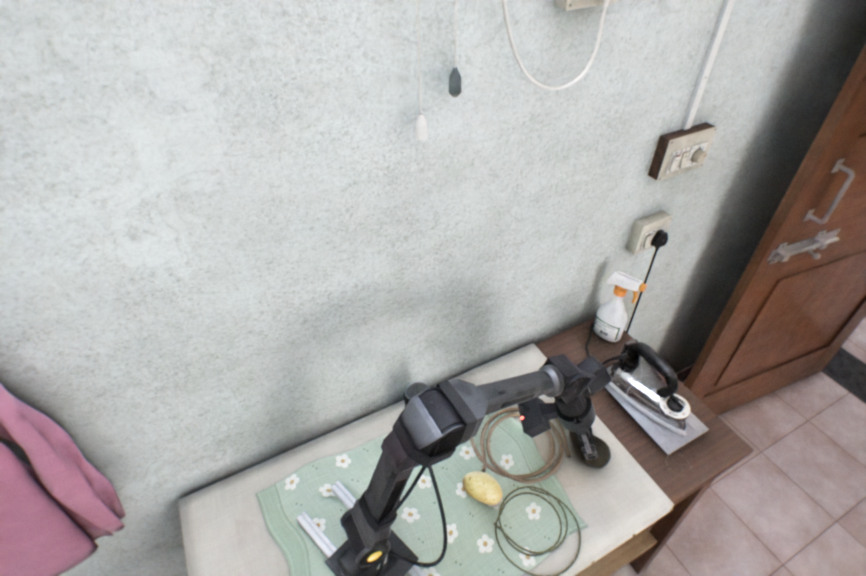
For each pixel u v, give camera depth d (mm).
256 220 776
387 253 949
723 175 1376
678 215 1387
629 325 1546
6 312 678
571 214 1151
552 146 991
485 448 1146
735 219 1572
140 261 726
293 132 722
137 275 736
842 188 1234
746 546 1732
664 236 1305
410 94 775
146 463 971
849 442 2031
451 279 1084
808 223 1365
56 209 633
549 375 862
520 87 868
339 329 1008
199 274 784
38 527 839
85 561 1055
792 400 2183
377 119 773
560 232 1172
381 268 964
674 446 1147
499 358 1351
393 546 962
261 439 1095
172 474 1025
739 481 1908
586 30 864
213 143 677
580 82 927
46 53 539
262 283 852
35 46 531
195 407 946
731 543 1740
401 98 772
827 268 1610
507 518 1028
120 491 982
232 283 823
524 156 971
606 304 1357
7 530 820
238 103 662
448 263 1048
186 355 865
